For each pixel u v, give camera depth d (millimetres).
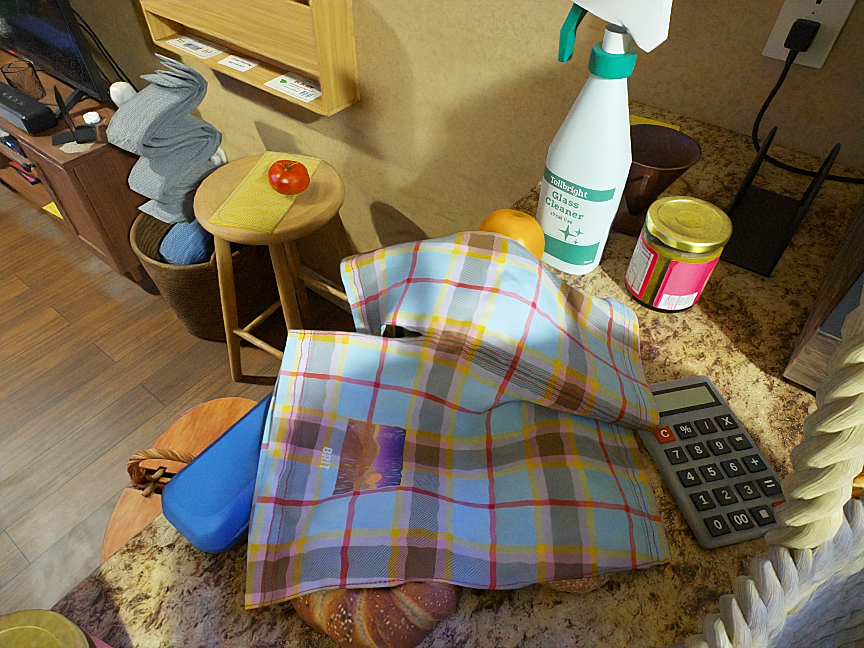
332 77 1125
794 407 470
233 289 1377
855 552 176
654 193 586
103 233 1683
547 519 372
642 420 429
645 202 600
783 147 755
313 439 405
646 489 417
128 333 1750
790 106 728
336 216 1281
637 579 376
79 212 1699
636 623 358
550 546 361
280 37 1113
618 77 450
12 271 1943
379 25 1069
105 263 1973
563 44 471
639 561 369
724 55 740
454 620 359
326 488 396
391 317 411
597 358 437
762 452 442
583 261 567
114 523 1119
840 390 150
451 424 434
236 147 1668
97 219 1649
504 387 407
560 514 374
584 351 428
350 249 1363
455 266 419
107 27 1731
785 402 474
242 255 1525
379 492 380
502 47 935
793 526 164
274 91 1228
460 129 1093
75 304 1835
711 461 424
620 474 415
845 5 633
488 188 1137
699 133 780
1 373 1642
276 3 1064
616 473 413
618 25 448
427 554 351
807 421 159
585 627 356
